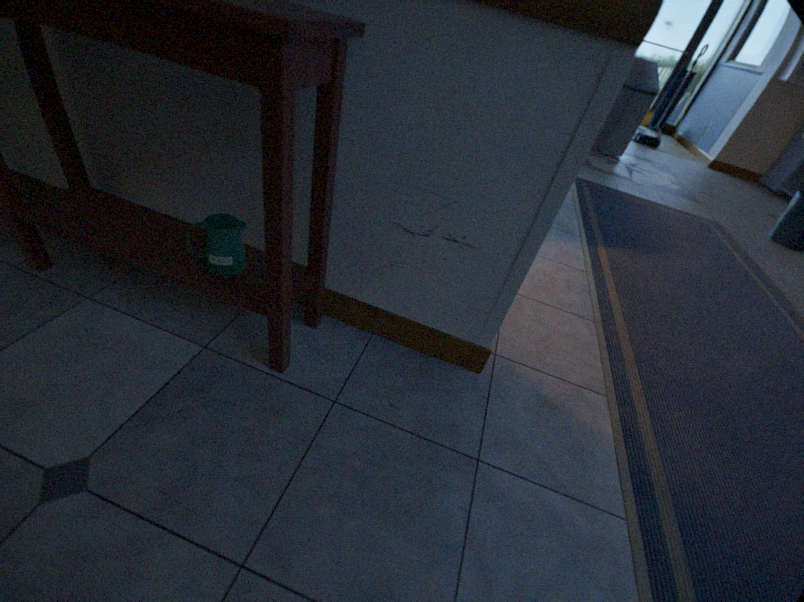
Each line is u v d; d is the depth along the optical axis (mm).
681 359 1435
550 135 742
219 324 1101
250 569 679
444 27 694
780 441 1206
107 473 749
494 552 784
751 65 4432
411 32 714
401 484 855
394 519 795
